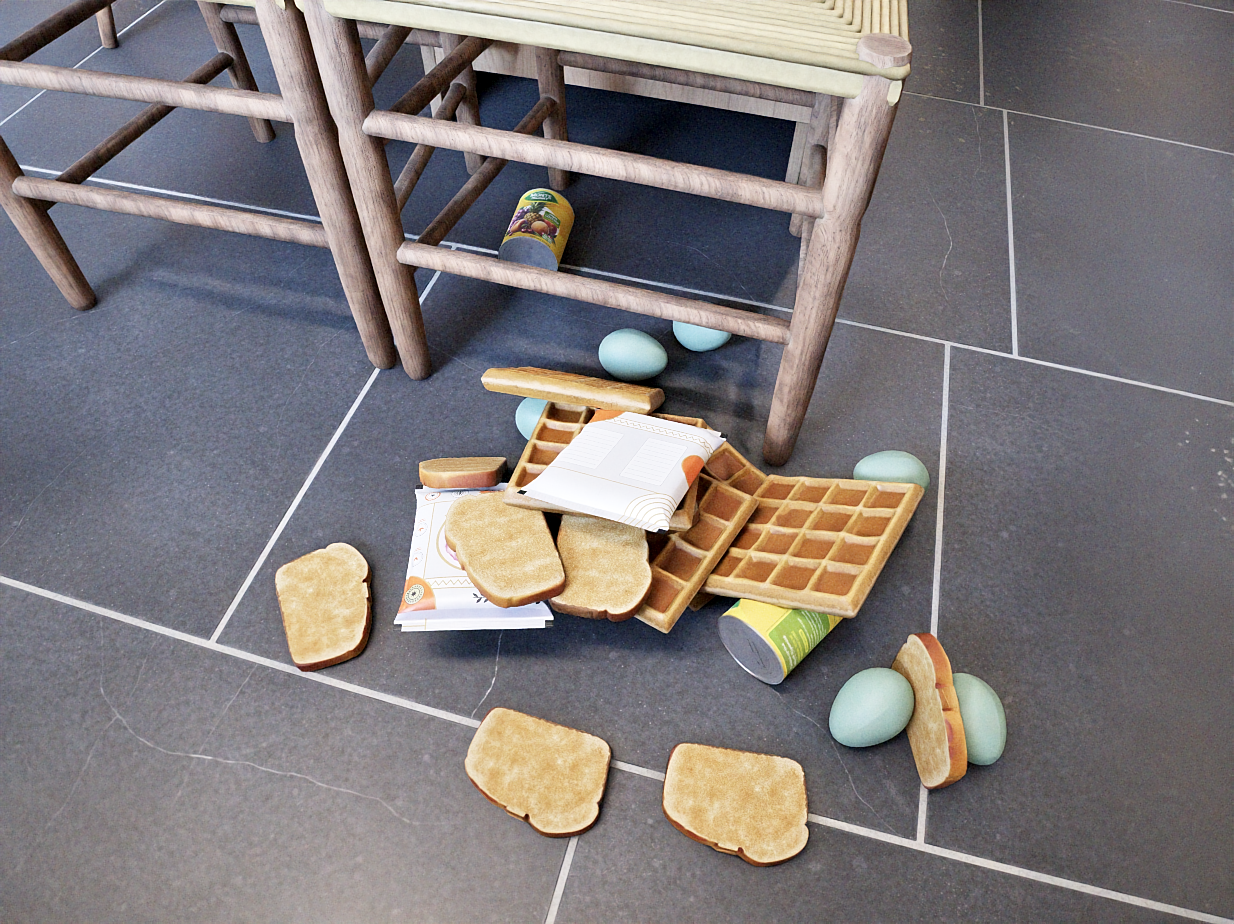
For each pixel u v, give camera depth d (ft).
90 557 2.616
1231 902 2.061
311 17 2.003
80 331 3.233
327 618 2.451
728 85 3.171
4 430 2.923
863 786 2.241
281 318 3.293
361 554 2.648
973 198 3.882
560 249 3.351
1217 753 2.301
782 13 1.836
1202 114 4.449
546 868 2.101
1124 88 4.586
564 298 3.392
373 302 2.834
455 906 2.042
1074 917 2.043
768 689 2.405
